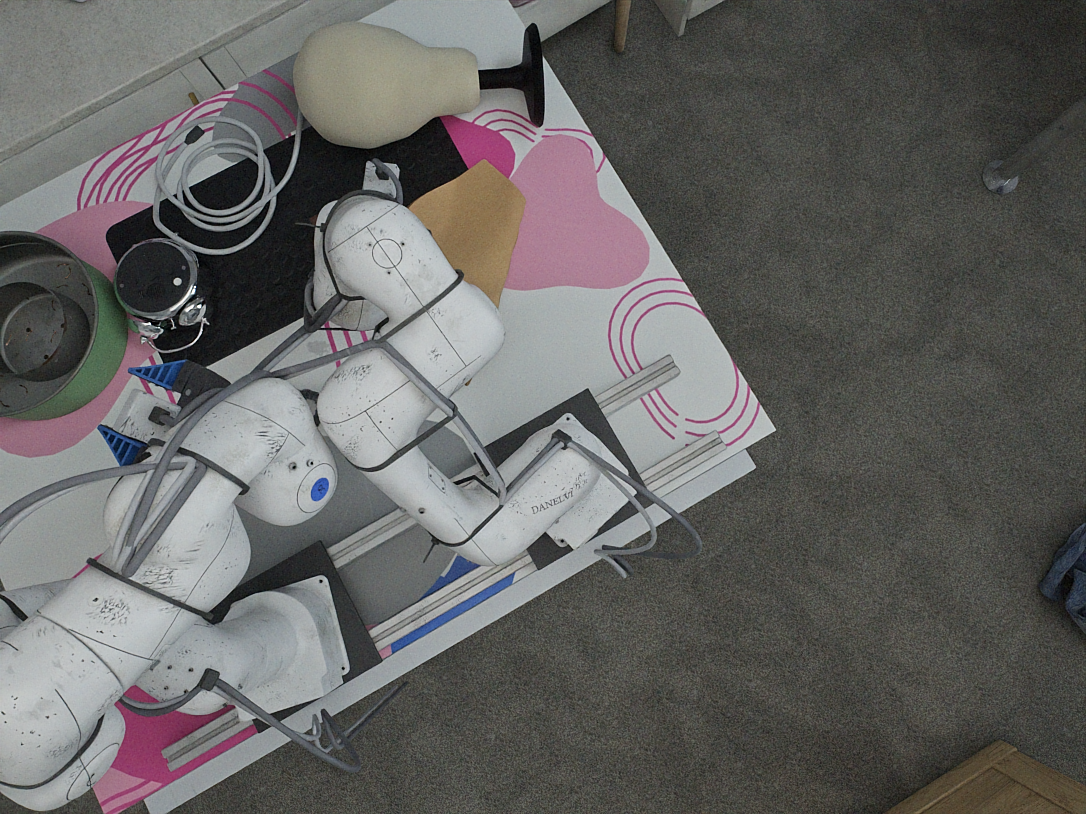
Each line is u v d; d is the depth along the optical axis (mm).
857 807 1707
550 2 1604
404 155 1123
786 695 1746
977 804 1562
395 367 598
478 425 1063
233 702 724
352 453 614
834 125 1961
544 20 1648
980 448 1827
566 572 1034
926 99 1969
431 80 1011
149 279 1030
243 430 557
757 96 1977
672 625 1774
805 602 1778
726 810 1710
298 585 992
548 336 1082
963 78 1977
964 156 1943
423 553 1037
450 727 1746
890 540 1797
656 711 1745
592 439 757
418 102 1017
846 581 1784
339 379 605
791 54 1994
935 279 1894
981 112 1961
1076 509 1802
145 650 509
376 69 970
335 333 1087
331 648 944
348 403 597
